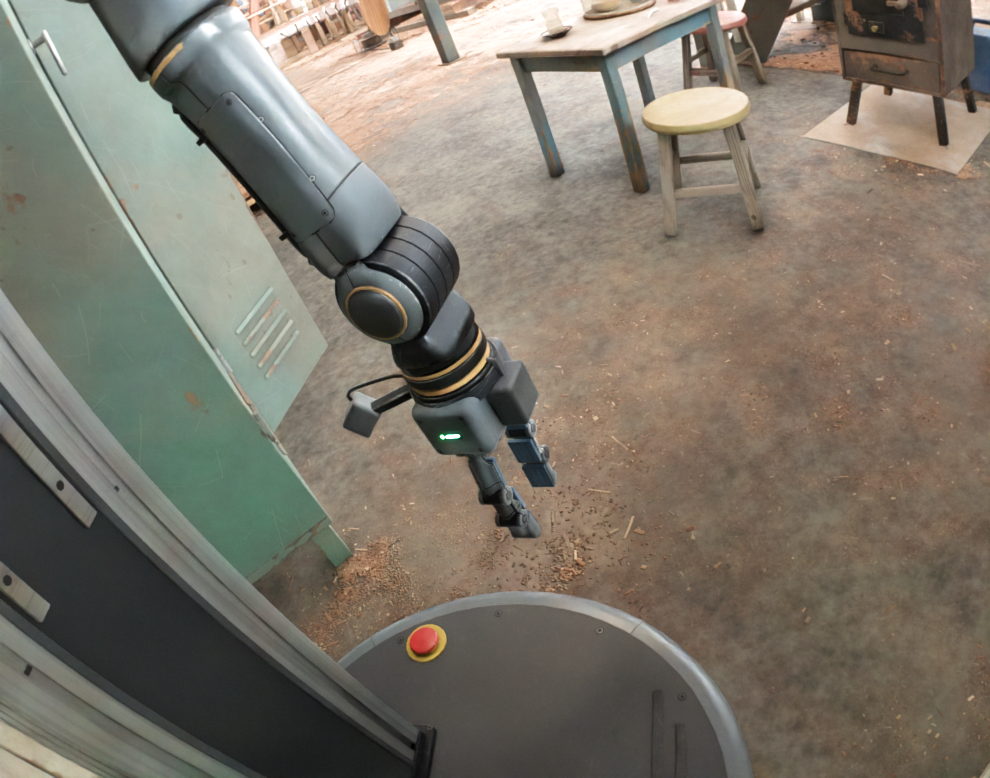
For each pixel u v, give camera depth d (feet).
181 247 3.666
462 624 2.274
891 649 2.303
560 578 3.269
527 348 4.788
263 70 1.102
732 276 4.590
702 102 4.745
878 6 4.526
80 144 2.524
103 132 3.080
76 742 0.821
